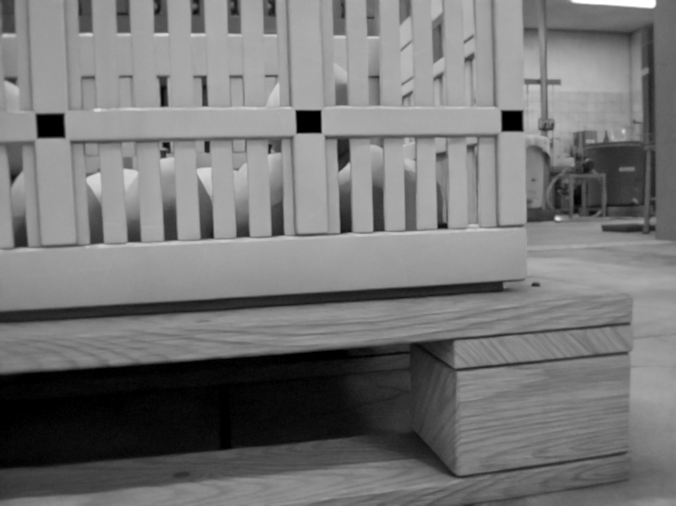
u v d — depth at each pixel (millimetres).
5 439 557
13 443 547
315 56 411
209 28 400
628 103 8890
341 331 382
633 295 1265
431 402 447
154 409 637
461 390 401
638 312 1075
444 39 433
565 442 420
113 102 392
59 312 404
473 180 527
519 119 443
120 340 357
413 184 472
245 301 428
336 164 423
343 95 482
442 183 600
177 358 364
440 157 599
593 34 8705
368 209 430
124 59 685
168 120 396
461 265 443
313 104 413
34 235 388
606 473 428
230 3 775
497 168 445
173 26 396
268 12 789
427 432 459
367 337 386
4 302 384
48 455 518
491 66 440
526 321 407
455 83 436
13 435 567
